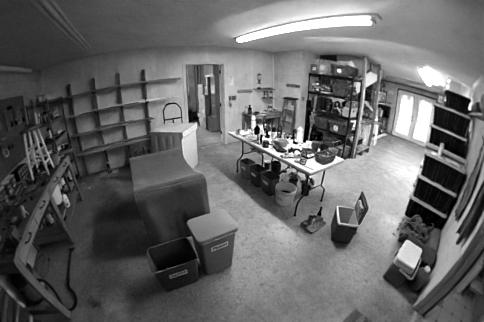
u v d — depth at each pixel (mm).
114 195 2900
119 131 3622
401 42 1479
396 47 1762
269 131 3040
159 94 3764
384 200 2605
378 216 2278
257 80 4783
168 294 1462
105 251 1832
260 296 1465
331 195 2860
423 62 1847
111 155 3706
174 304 1373
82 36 1530
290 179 3103
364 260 1660
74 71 2647
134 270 1663
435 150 1801
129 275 1597
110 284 1454
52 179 1585
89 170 3539
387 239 1856
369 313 1091
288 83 4558
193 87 7536
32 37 873
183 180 1916
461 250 642
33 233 1001
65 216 1961
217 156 4341
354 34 1864
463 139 1388
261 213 2552
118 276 1561
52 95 2351
